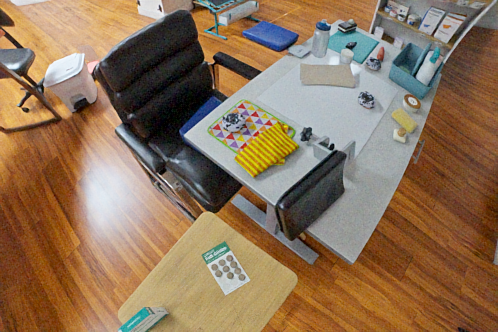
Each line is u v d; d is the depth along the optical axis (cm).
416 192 156.6
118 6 322.3
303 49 113.5
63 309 117.6
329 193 70.7
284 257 138.4
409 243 138.9
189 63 112.5
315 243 142.0
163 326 64.3
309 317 120.8
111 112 196.2
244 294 70.3
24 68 174.2
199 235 79.5
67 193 157.4
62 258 133.0
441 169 165.5
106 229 145.0
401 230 143.6
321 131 89.3
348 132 89.2
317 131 89.3
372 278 129.9
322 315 121.0
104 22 294.7
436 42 176.7
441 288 122.5
